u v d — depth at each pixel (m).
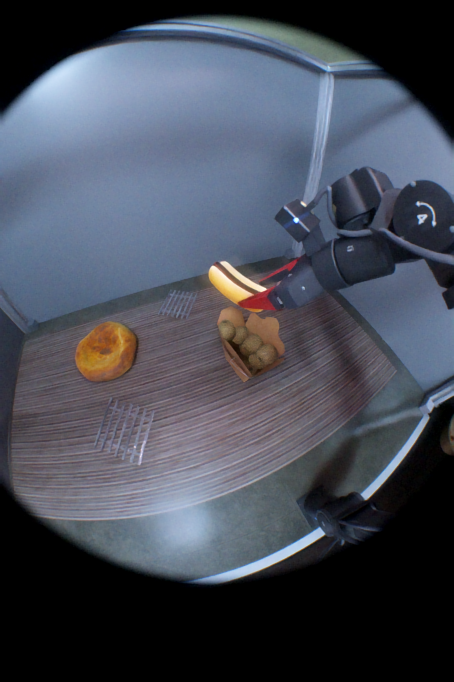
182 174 0.511
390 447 0.304
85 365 0.472
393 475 0.655
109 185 0.446
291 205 0.191
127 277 0.686
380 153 0.361
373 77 0.210
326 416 0.408
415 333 0.429
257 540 0.203
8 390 0.381
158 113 0.355
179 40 0.202
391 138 0.300
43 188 0.353
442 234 0.067
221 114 0.408
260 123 0.457
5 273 0.428
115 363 0.480
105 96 0.265
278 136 0.504
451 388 0.267
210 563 0.161
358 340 0.570
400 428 0.333
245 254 0.841
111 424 0.396
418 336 0.418
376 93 0.243
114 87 0.256
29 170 0.297
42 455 0.288
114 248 0.588
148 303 0.708
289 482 0.302
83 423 0.385
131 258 0.641
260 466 0.337
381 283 0.536
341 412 0.408
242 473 0.327
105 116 0.306
